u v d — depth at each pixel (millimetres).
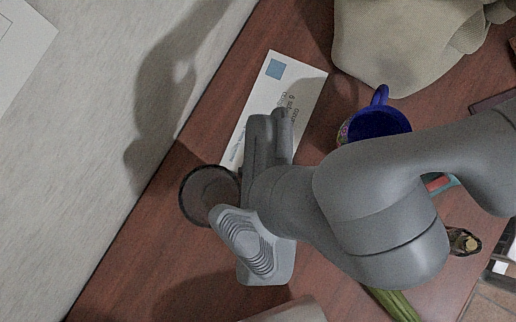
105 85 419
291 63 785
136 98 509
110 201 628
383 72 742
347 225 297
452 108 784
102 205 605
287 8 799
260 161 499
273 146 495
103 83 414
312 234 368
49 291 598
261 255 447
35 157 373
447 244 303
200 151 770
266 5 799
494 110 294
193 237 755
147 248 752
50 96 345
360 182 284
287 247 495
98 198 574
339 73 788
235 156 767
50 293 607
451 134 287
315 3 800
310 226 369
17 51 278
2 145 323
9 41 267
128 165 615
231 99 780
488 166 274
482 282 1442
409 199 288
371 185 282
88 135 444
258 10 797
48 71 325
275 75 782
